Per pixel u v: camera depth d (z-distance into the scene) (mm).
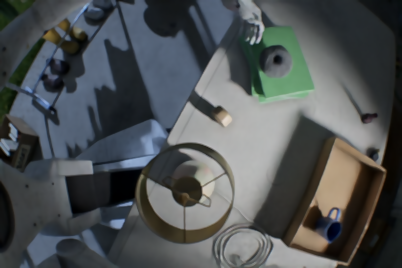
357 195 603
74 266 379
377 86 658
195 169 538
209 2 1534
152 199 635
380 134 633
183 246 613
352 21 700
